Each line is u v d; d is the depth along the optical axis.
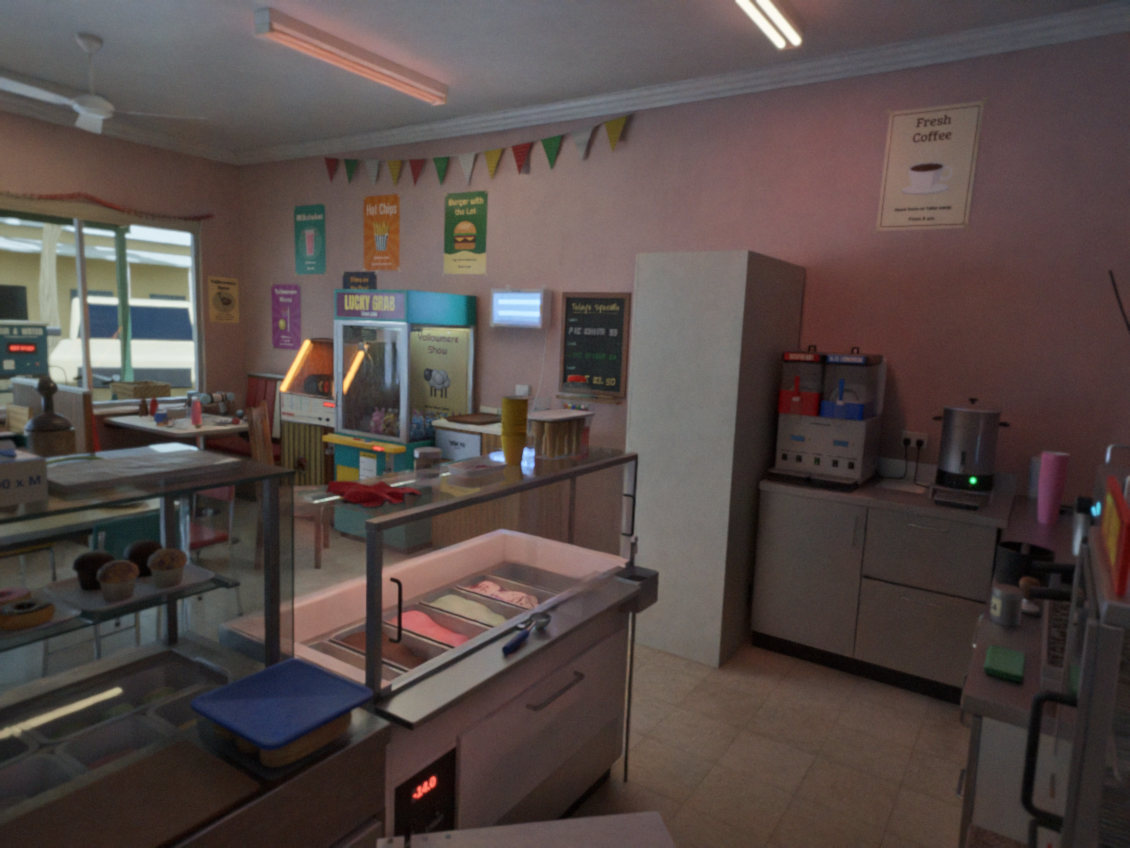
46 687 1.590
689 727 3.056
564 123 4.892
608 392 4.872
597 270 4.852
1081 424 3.481
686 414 3.570
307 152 6.305
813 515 3.581
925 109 3.717
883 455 3.969
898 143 3.796
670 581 3.703
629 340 4.766
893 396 3.915
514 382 5.325
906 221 3.806
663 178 4.533
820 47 3.767
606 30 3.642
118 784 1.258
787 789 2.677
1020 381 3.596
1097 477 1.798
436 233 5.613
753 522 3.821
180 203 6.474
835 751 2.934
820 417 3.696
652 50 3.877
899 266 3.844
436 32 3.758
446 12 3.513
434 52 4.035
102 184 5.954
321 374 6.065
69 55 4.411
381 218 5.923
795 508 3.627
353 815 1.448
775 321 3.764
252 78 4.636
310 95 4.926
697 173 4.408
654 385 3.653
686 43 3.768
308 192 6.389
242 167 6.869
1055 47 3.415
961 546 3.238
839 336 4.039
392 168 5.771
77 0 3.618
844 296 4.006
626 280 4.739
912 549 3.348
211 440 6.734
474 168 5.350
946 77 3.658
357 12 3.563
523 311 5.088
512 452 2.187
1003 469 3.669
